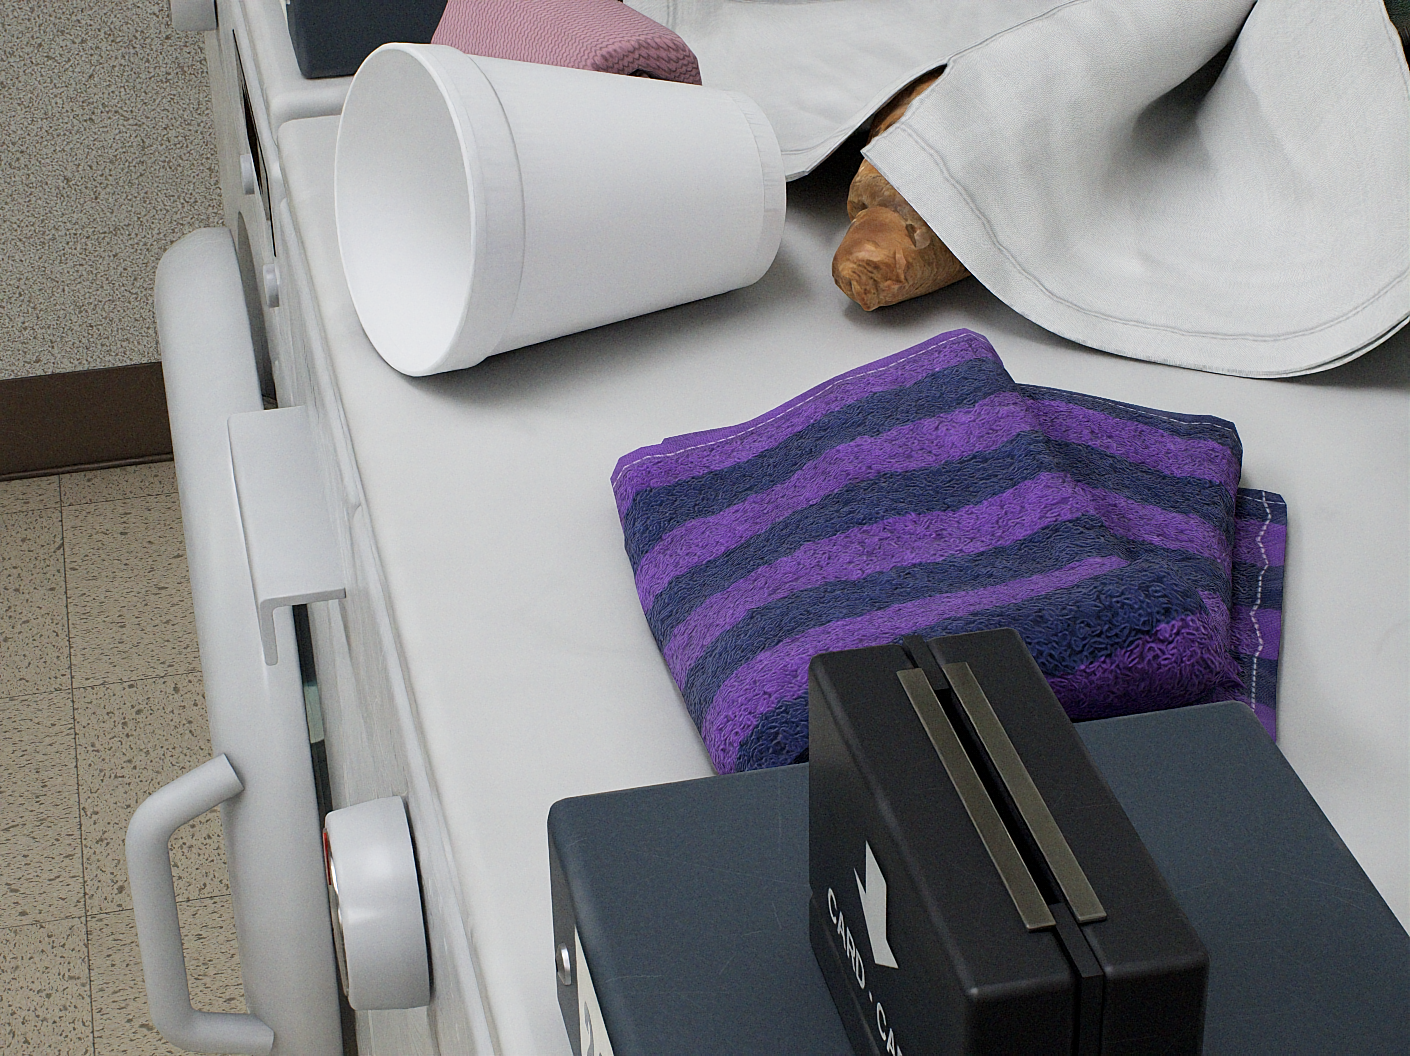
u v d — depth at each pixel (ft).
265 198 3.417
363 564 2.517
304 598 2.824
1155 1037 1.335
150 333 8.564
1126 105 2.862
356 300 2.679
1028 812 1.410
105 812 7.200
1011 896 1.354
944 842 1.397
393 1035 3.288
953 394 2.322
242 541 4.174
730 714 1.995
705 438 2.395
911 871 1.381
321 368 2.832
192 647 7.850
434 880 2.137
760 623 2.068
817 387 2.406
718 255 2.637
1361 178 2.666
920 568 2.101
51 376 8.548
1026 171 2.741
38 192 8.276
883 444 2.272
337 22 3.220
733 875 1.701
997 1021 1.309
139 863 4.160
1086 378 2.589
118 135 8.243
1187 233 2.832
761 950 1.640
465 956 2.033
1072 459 2.300
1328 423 2.508
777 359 2.634
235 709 4.162
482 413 2.555
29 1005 6.561
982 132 2.726
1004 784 1.432
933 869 1.378
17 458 8.653
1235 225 2.833
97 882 6.953
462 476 2.457
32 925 6.814
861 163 2.779
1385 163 2.625
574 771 2.080
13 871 6.997
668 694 2.163
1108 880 1.368
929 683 1.510
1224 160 2.911
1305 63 2.773
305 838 4.189
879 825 1.427
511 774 2.078
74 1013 6.534
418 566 2.331
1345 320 2.576
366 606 2.527
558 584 2.302
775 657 2.008
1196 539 2.205
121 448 8.713
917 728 1.481
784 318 2.706
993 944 1.329
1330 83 2.731
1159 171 2.962
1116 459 2.314
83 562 8.251
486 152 2.454
